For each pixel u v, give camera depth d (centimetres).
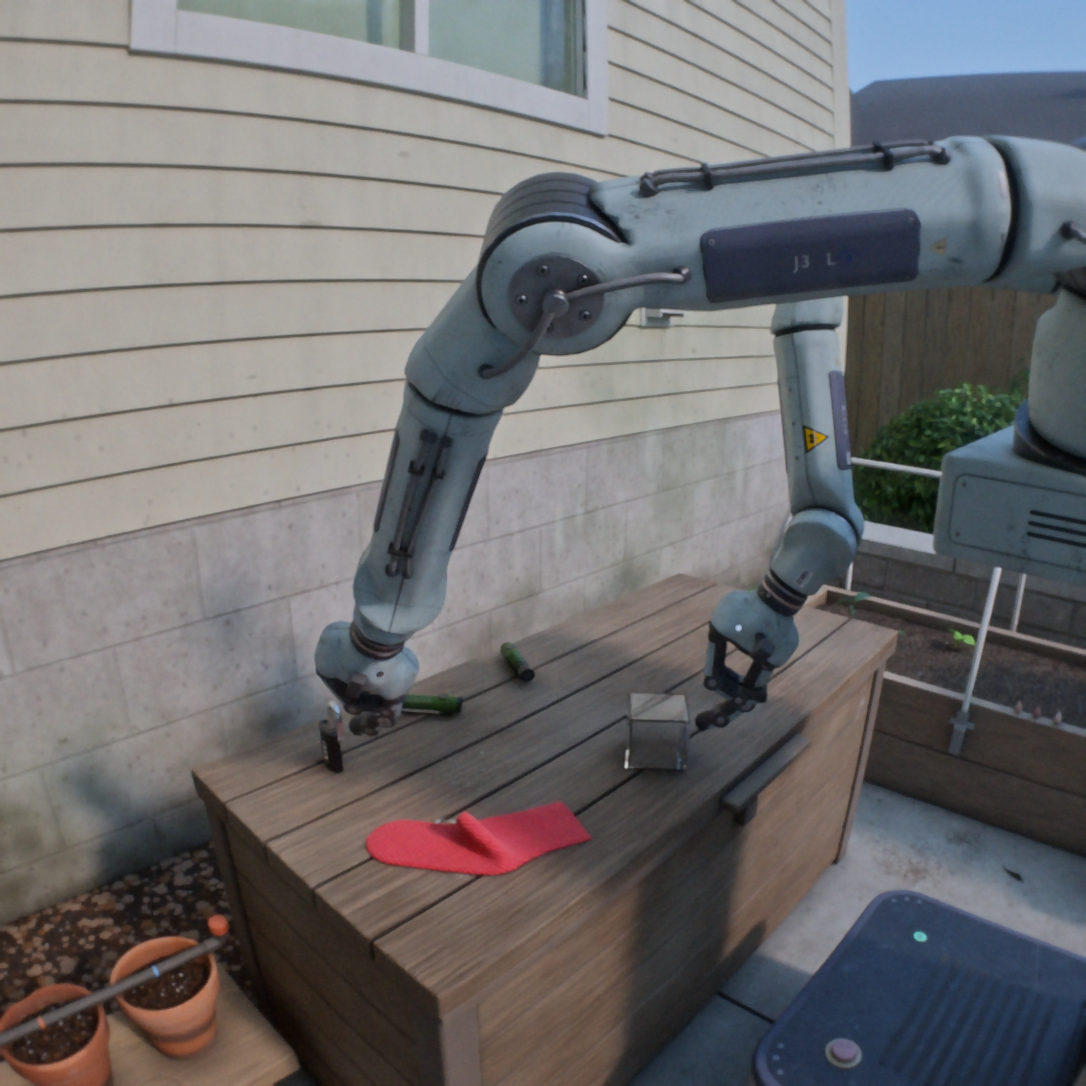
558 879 79.6
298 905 85.8
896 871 150.7
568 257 43.9
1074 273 43.4
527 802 93.5
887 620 220.4
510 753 104.6
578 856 83.3
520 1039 78.3
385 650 77.7
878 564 233.4
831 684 121.7
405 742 107.2
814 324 82.9
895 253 41.7
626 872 82.3
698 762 101.3
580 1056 90.0
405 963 67.5
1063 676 177.2
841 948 100.6
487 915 74.2
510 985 74.3
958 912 104.4
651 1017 103.1
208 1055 92.1
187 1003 86.6
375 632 75.7
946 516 53.8
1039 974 89.1
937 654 194.6
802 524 85.5
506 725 112.1
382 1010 76.7
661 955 99.4
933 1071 77.2
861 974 95.1
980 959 94.2
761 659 87.1
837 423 83.7
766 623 90.5
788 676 125.1
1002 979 89.6
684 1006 111.5
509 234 44.3
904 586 228.7
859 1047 82.9
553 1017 82.3
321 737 99.9
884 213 40.4
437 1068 69.7
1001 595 206.4
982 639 157.2
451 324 50.9
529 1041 79.8
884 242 41.3
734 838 107.6
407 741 107.5
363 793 95.1
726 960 119.7
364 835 86.7
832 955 99.5
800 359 83.7
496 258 44.8
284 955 95.3
